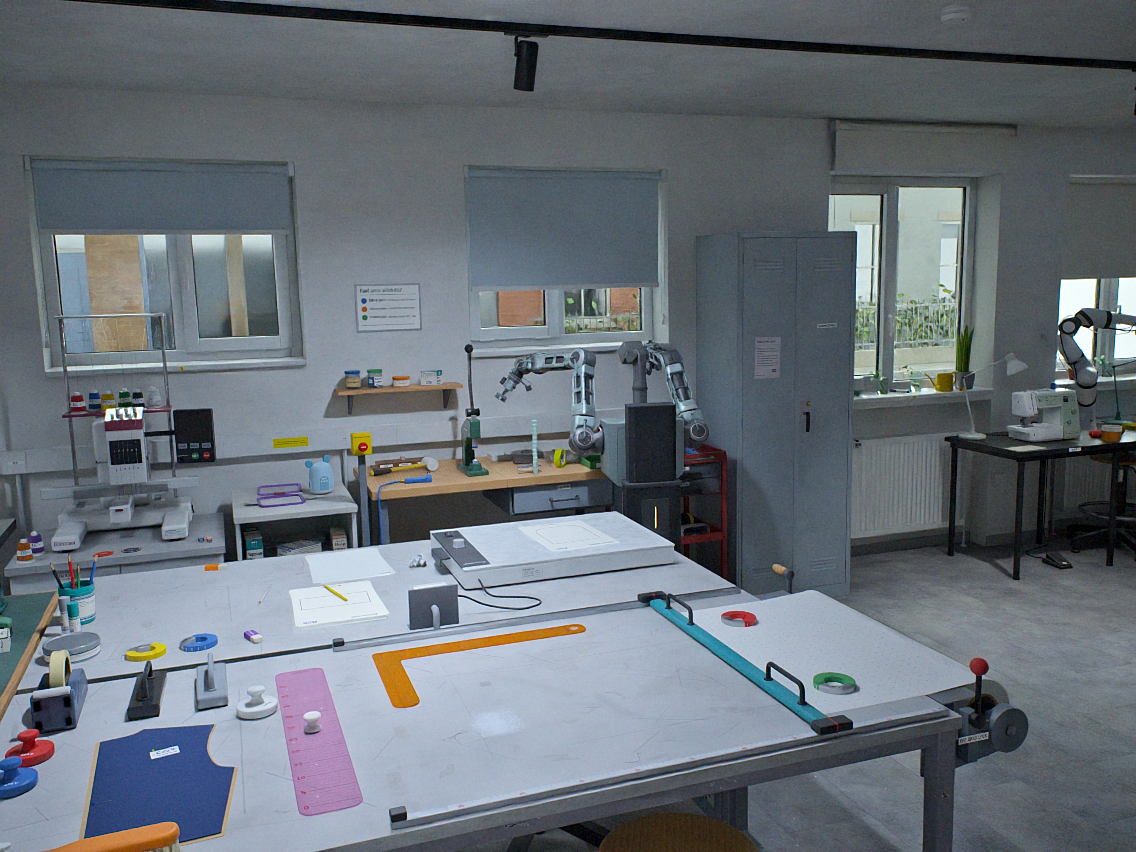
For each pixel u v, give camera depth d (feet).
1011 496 20.488
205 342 15.302
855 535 19.370
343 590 8.533
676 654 7.055
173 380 14.681
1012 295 19.800
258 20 10.382
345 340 15.453
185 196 14.560
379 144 15.236
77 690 6.269
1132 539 19.435
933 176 19.519
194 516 14.715
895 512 19.634
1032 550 20.083
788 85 14.554
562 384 16.785
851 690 6.357
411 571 9.211
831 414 16.921
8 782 5.344
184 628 7.828
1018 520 18.011
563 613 7.849
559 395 16.793
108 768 5.570
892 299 19.626
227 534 15.238
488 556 8.934
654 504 12.926
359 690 6.558
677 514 13.030
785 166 17.683
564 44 11.681
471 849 9.970
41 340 14.027
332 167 15.046
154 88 13.855
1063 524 21.660
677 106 16.112
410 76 13.319
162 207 14.476
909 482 19.661
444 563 9.305
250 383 15.056
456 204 15.763
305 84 13.731
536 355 14.282
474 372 16.231
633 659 6.980
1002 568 18.918
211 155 14.452
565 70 13.135
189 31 10.791
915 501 19.761
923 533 20.419
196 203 14.623
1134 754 11.672
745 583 16.783
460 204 15.784
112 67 12.503
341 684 6.663
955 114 17.709
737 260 15.921
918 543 20.385
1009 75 14.275
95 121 13.894
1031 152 19.484
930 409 20.059
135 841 4.521
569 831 9.782
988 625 15.917
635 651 7.127
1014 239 19.630
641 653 7.087
